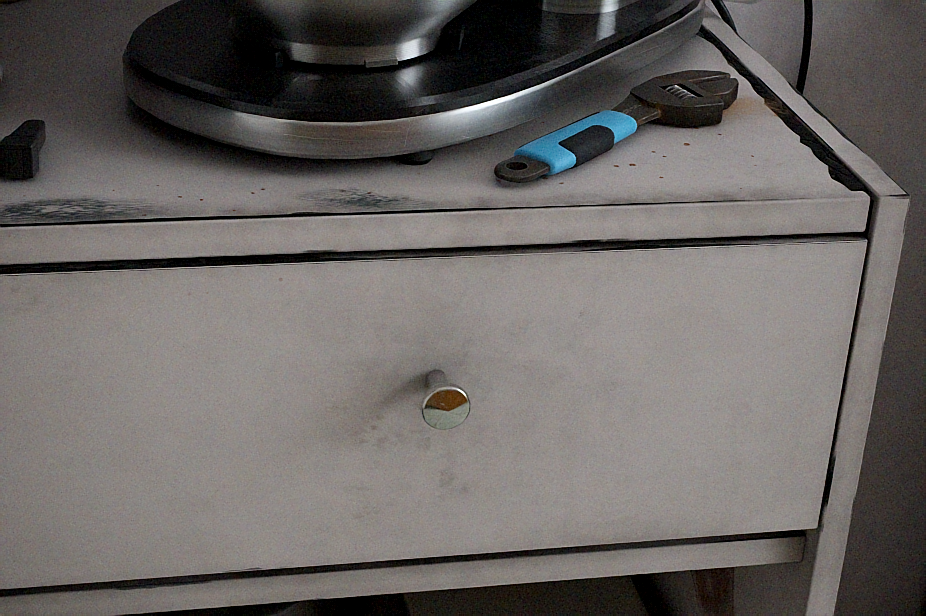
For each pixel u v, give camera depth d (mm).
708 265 845
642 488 901
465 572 921
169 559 862
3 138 813
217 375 819
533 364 852
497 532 895
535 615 1192
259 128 826
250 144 832
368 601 1188
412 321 827
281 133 824
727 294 855
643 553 939
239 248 793
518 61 896
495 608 1197
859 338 884
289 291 806
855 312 880
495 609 1195
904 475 1499
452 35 904
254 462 846
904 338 1431
